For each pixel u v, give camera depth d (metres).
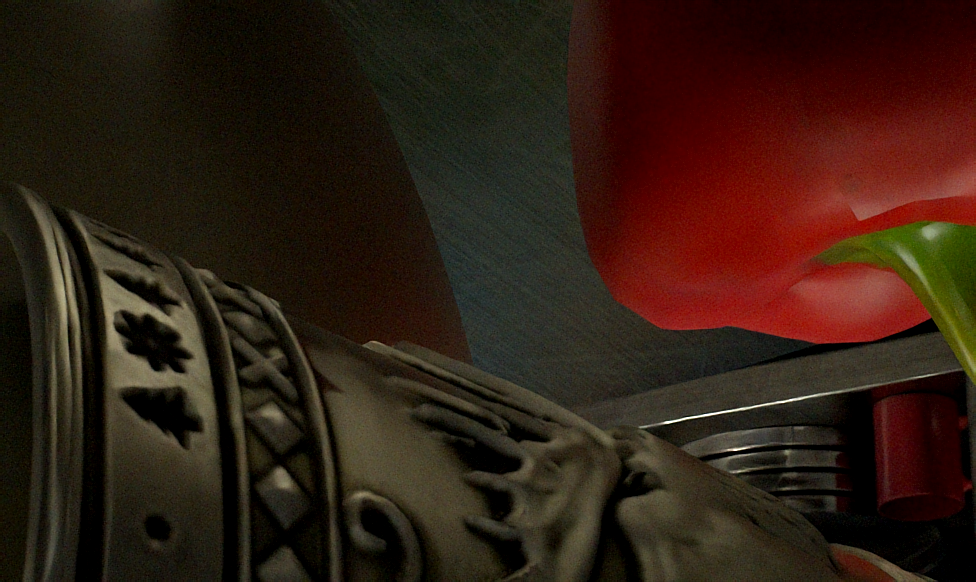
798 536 0.096
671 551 0.087
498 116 0.349
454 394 0.091
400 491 0.080
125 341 0.075
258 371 0.080
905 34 0.211
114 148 0.181
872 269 0.258
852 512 1.929
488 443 0.086
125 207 0.179
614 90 0.228
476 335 0.437
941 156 0.212
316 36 0.223
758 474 1.955
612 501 0.089
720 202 0.219
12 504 0.107
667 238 0.227
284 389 0.080
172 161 0.185
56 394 0.071
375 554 0.077
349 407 0.082
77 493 0.069
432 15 0.320
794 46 0.213
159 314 0.078
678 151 0.220
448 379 0.095
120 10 0.192
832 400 1.905
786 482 1.943
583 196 0.248
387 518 0.078
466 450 0.085
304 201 0.198
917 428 1.867
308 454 0.078
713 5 0.217
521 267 0.405
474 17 0.320
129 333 0.076
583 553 0.083
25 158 0.175
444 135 0.356
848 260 0.254
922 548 2.102
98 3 0.191
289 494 0.075
